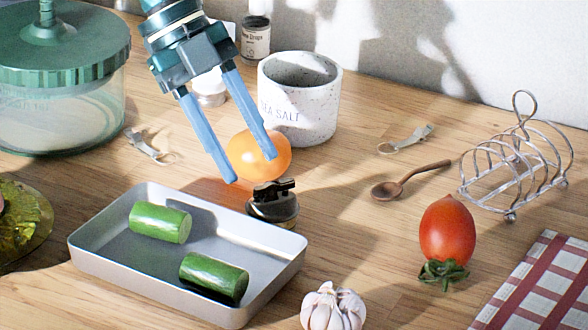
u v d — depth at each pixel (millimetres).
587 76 1588
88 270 1280
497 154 1398
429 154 1532
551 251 1365
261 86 1515
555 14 1577
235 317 1211
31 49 1459
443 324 1253
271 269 1311
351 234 1377
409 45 1672
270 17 1742
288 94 1490
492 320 1256
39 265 1297
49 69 1420
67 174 1447
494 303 1280
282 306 1262
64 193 1413
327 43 1720
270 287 1248
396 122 1594
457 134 1577
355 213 1413
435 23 1646
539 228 1408
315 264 1326
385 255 1347
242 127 1561
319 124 1513
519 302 1284
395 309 1269
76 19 1534
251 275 1300
